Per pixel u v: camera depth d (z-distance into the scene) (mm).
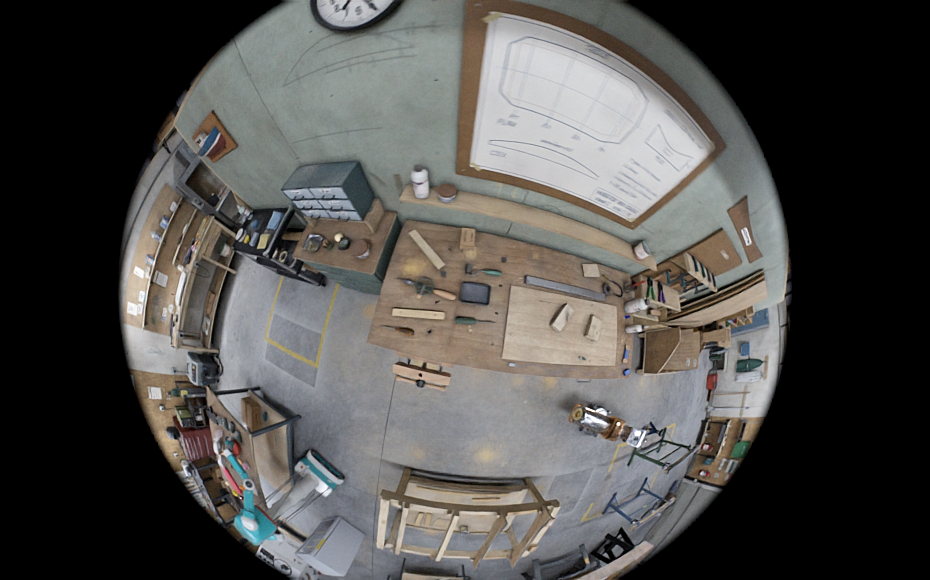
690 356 961
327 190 692
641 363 1639
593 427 1130
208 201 980
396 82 364
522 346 930
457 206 818
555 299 1008
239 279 1782
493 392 1580
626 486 1038
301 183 674
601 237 813
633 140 331
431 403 1536
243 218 1718
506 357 912
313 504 942
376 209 980
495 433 1458
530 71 272
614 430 1043
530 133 478
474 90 373
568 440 1408
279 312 1697
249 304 1691
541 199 780
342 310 1748
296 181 681
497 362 915
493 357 922
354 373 1578
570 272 1074
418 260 1060
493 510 798
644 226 664
